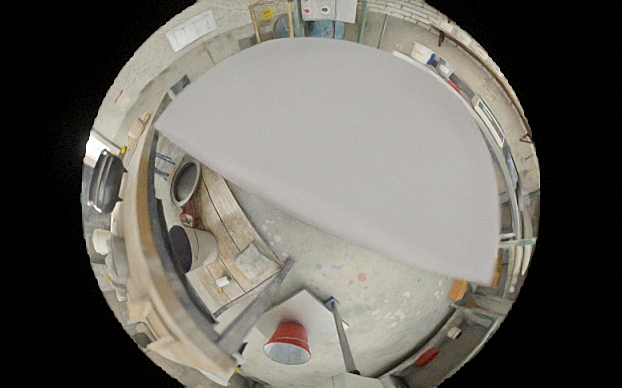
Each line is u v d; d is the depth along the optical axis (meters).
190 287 0.212
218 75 0.108
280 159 0.061
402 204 0.054
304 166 0.060
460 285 0.553
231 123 0.070
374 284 0.784
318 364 0.536
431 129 0.068
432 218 0.052
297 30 0.360
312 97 0.073
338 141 0.063
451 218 0.051
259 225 0.920
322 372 0.477
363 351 0.570
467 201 0.052
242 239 0.684
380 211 0.054
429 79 0.111
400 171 0.058
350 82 0.080
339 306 0.751
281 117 0.069
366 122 0.067
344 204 0.055
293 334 0.479
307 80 0.081
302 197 0.056
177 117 0.086
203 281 0.603
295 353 0.424
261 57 0.114
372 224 0.053
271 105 0.072
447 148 0.064
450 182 0.056
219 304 0.562
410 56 0.285
